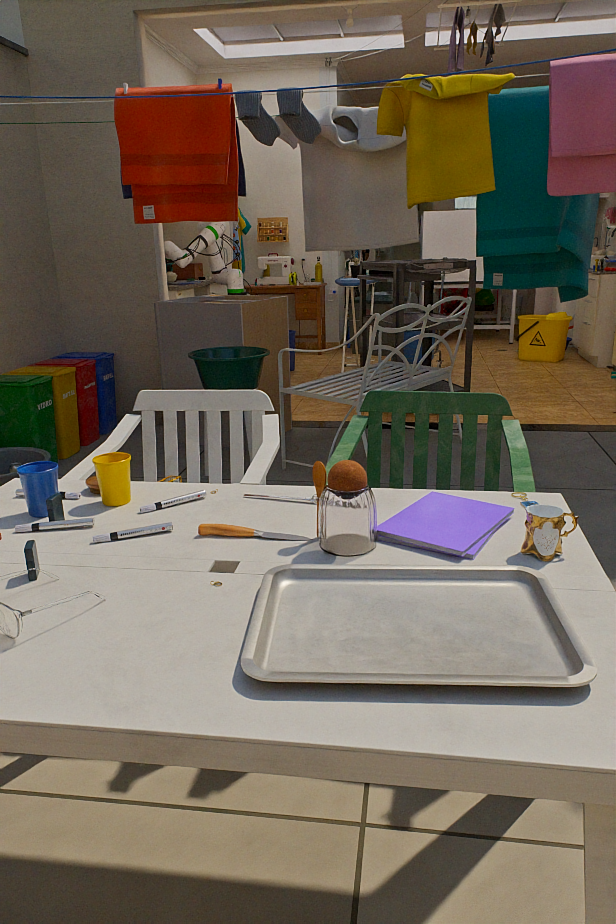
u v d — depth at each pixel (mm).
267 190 7731
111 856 1466
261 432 2164
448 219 7844
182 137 2551
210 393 2162
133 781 1666
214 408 2167
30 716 788
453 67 4991
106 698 816
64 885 1404
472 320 4712
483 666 854
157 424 4927
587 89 2335
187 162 2571
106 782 1665
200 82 7492
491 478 2059
